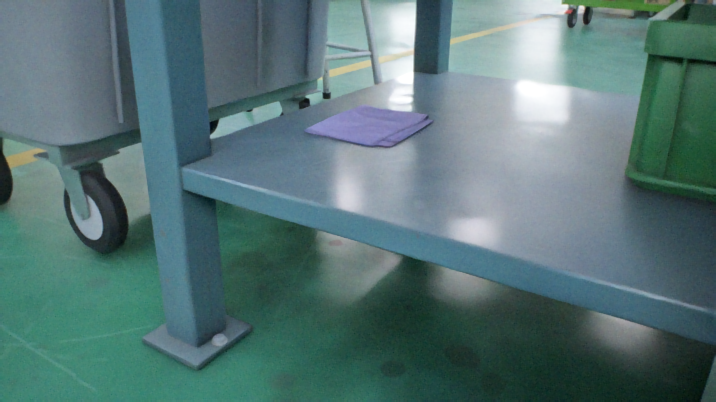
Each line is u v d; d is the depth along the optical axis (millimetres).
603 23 4124
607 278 384
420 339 687
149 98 555
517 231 448
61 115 745
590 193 522
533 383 617
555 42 3113
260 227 961
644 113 532
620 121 756
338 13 4398
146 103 560
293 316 727
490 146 646
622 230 452
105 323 705
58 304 741
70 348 659
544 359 655
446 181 545
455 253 435
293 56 1095
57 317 714
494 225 457
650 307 369
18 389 593
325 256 872
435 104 823
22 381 605
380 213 476
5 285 780
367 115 741
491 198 508
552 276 399
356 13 4417
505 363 648
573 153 628
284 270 832
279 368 635
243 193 535
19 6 681
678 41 470
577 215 477
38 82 724
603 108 820
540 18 4331
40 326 696
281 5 1026
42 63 712
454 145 647
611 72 2323
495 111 792
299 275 820
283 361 646
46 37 698
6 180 975
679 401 591
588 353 665
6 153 1293
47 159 803
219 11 906
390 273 829
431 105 817
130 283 792
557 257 410
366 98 850
